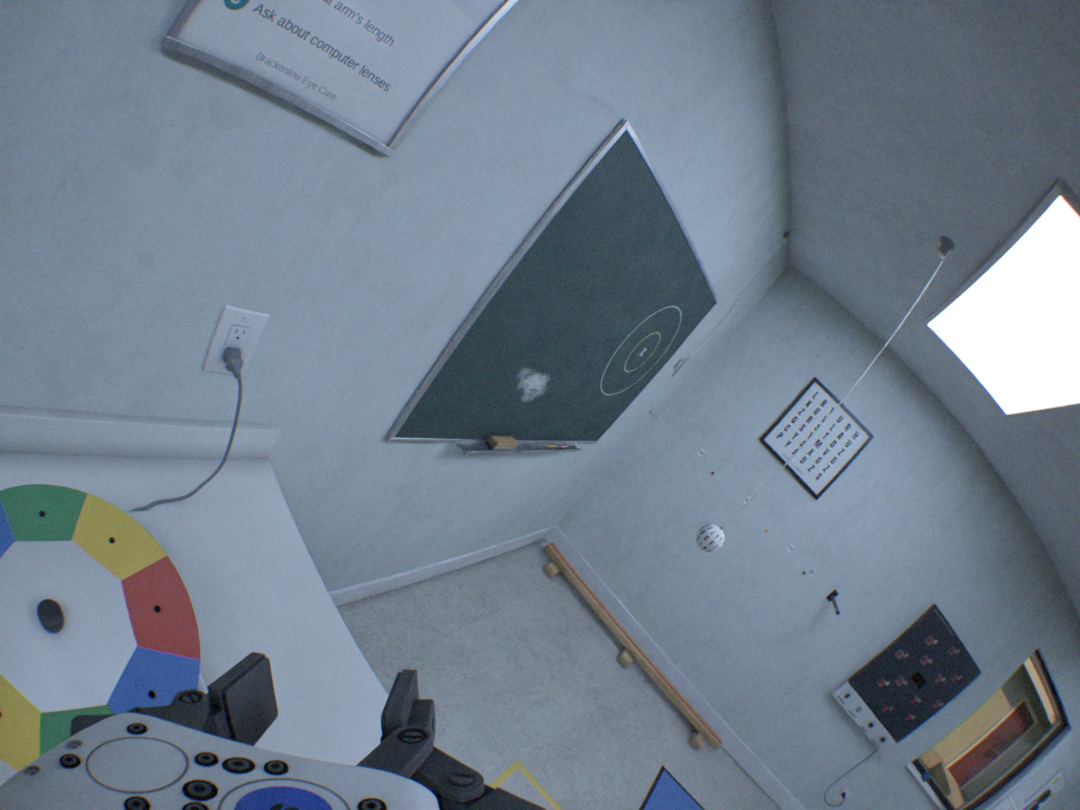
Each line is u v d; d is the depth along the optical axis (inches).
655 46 24.82
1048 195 13.74
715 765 78.59
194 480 24.17
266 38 12.11
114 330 16.44
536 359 47.37
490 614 82.33
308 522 41.83
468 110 21.95
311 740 17.01
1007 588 52.62
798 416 86.54
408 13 15.04
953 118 19.44
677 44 25.54
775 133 43.67
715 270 62.67
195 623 14.15
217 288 19.91
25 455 14.15
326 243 22.93
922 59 17.16
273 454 31.93
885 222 43.60
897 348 71.52
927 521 68.08
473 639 74.17
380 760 3.47
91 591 11.05
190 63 10.78
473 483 61.74
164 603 13.63
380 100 18.15
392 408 38.25
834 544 80.02
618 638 97.21
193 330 20.40
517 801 3.26
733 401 95.28
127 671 10.14
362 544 53.31
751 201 53.39
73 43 5.72
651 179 36.45
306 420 32.03
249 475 28.22
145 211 14.09
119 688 9.35
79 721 2.37
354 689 21.34
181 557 19.68
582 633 94.96
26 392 13.33
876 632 71.29
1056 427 30.22
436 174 24.21
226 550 22.46
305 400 30.55
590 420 72.71
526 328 41.94
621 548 107.52
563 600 101.13
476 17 17.05
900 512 72.10
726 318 84.48
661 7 21.94
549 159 28.58
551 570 104.98
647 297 53.53
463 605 79.78
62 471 16.10
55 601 8.95
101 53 7.22
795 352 87.83
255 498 27.16
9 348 11.30
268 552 24.73
